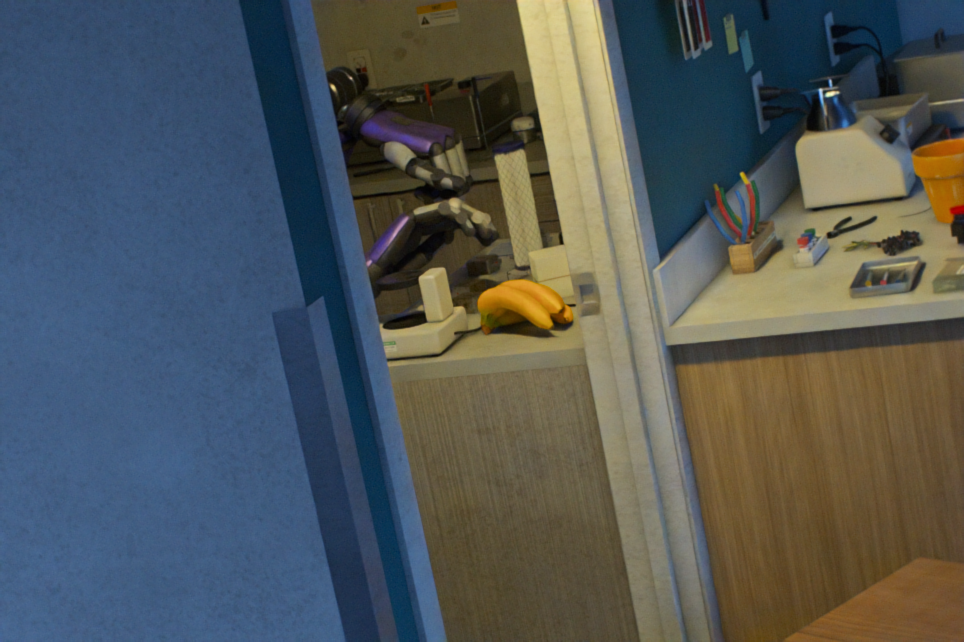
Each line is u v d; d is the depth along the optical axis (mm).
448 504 4068
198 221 2664
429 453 4051
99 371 2772
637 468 3873
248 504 2755
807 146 4409
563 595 4044
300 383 2679
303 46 2678
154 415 2763
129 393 2766
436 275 4039
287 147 2643
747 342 3810
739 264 4079
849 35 5387
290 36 2670
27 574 2898
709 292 4002
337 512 2713
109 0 2620
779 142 4665
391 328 4075
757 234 4135
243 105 2601
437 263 5902
